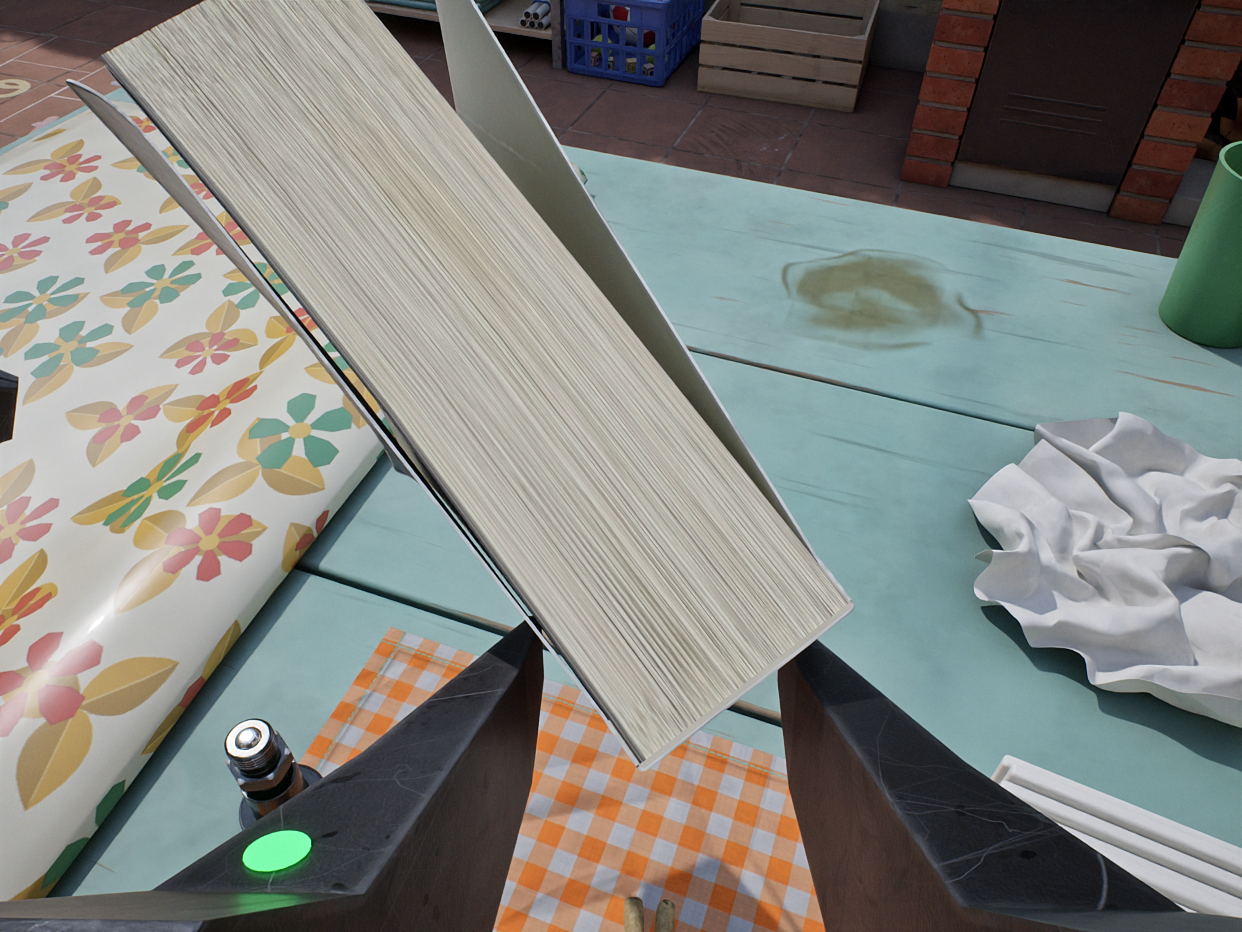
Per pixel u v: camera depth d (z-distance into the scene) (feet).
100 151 2.343
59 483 1.511
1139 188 6.968
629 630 0.316
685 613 0.318
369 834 0.250
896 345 1.850
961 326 1.907
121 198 2.189
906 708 1.255
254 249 2.040
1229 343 1.857
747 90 8.650
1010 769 0.786
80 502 1.476
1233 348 1.871
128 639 1.213
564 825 1.127
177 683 1.208
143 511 1.398
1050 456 1.524
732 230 2.170
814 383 1.761
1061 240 2.168
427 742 0.297
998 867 0.235
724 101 8.636
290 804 0.264
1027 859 0.239
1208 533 1.422
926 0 8.815
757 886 1.080
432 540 1.455
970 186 7.460
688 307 1.936
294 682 1.265
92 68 8.856
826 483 1.566
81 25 9.661
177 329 1.821
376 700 1.246
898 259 2.092
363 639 1.318
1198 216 1.797
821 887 0.337
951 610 1.377
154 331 1.814
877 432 1.663
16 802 1.067
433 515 1.493
